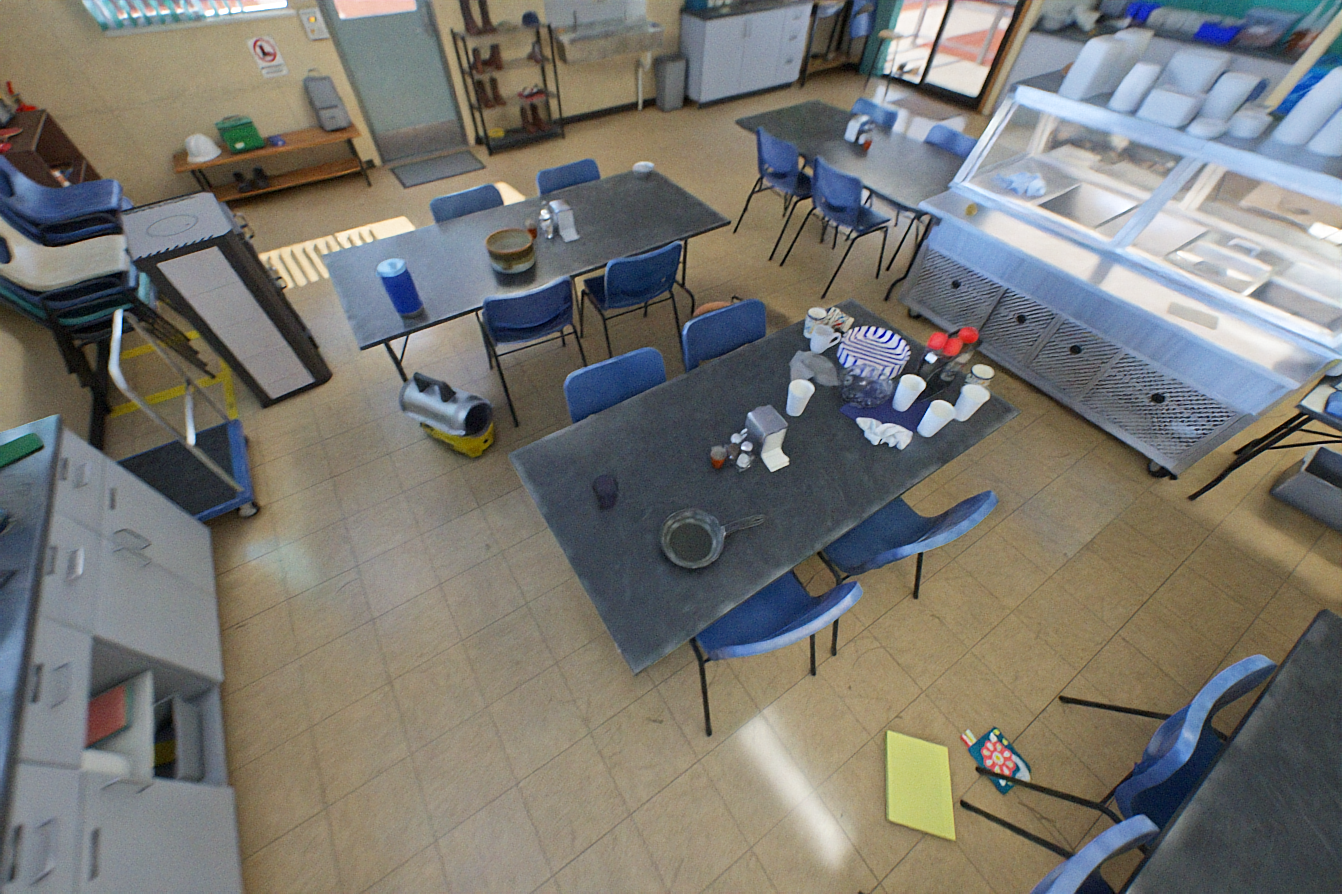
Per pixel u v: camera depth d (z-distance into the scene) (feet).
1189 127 6.965
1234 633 7.021
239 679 6.625
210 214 8.182
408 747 6.137
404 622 7.104
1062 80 8.388
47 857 3.587
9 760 3.582
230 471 8.089
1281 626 7.084
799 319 11.506
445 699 6.476
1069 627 7.071
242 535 7.974
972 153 8.995
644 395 6.583
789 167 11.698
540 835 5.602
